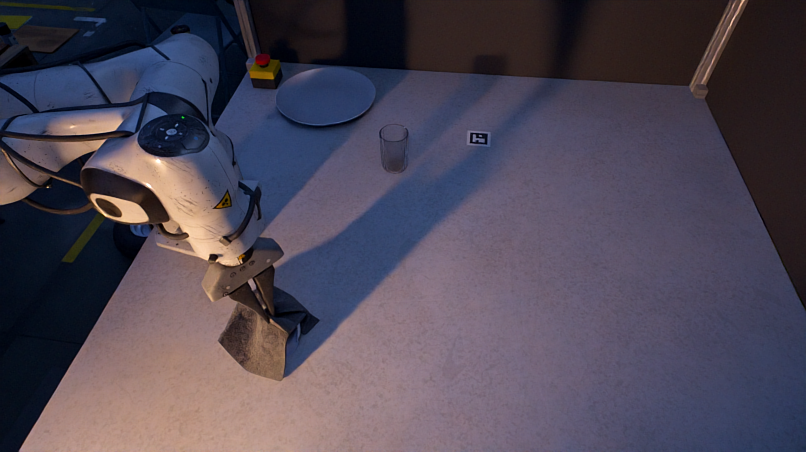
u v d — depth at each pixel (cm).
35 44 322.2
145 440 78.2
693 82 139.9
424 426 79.4
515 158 121.9
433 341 89.3
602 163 120.5
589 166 119.8
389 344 88.9
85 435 78.7
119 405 81.9
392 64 147.8
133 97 74.2
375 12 136.6
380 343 89.1
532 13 131.9
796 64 101.6
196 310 93.8
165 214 58.5
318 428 79.3
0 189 64.3
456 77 145.6
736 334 89.9
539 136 127.5
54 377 173.5
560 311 93.3
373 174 118.3
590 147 124.5
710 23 128.6
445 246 103.7
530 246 103.6
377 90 141.4
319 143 126.0
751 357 87.0
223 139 88.5
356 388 83.6
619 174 117.9
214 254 63.0
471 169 119.3
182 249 102.3
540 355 87.4
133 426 79.6
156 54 80.4
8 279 201.2
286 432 78.9
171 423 79.9
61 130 66.8
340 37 143.3
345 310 93.6
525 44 138.5
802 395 82.5
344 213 110.0
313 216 109.5
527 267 100.0
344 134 128.4
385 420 80.1
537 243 104.1
